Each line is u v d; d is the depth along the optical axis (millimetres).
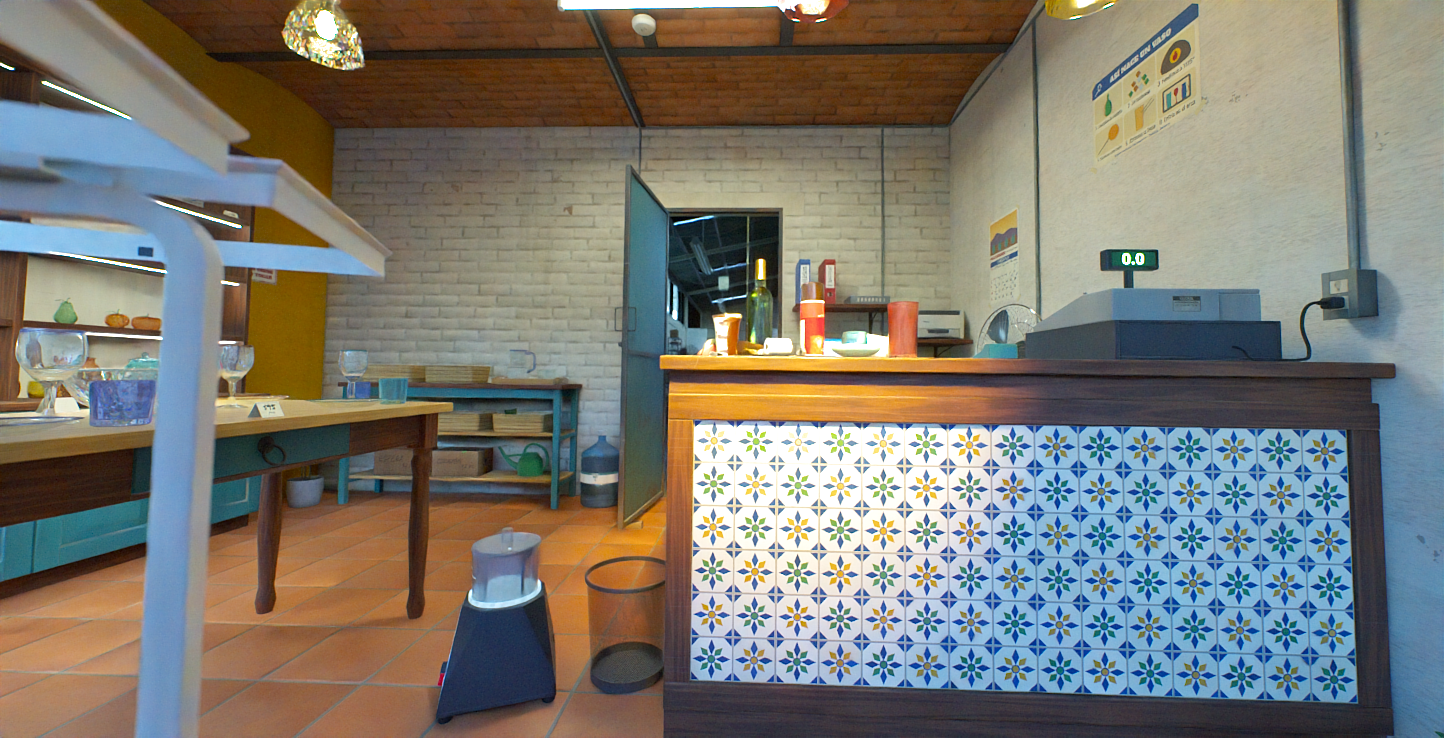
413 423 1754
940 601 1143
